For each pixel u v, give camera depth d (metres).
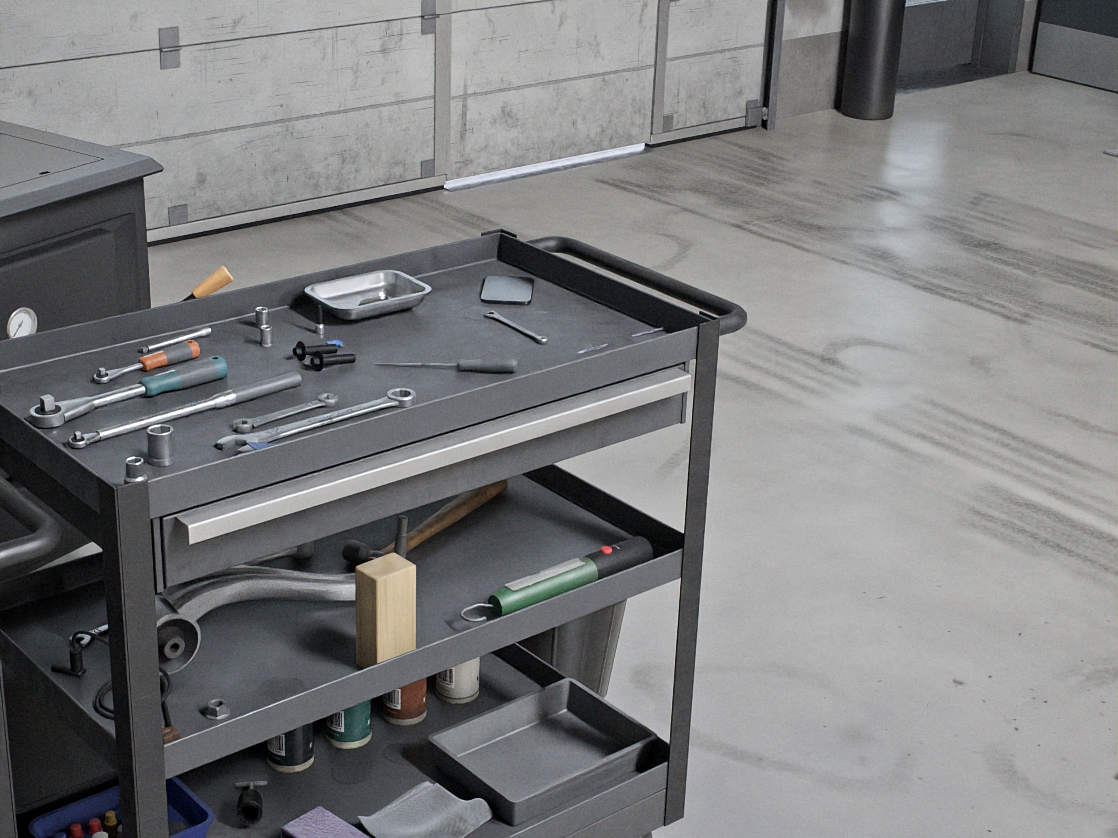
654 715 3.162
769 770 3.023
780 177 6.249
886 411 4.420
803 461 4.140
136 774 1.997
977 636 3.449
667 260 5.402
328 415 2.129
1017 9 7.705
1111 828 2.911
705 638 3.406
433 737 2.633
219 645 2.284
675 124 6.556
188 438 2.077
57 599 2.376
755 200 5.991
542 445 2.241
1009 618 3.516
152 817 2.031
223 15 5.246
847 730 3.140
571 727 2.754
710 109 6.645
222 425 2.113
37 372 2.238
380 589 2.179
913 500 3.975
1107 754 3.102
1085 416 4.434
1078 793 2.995
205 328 2.362
